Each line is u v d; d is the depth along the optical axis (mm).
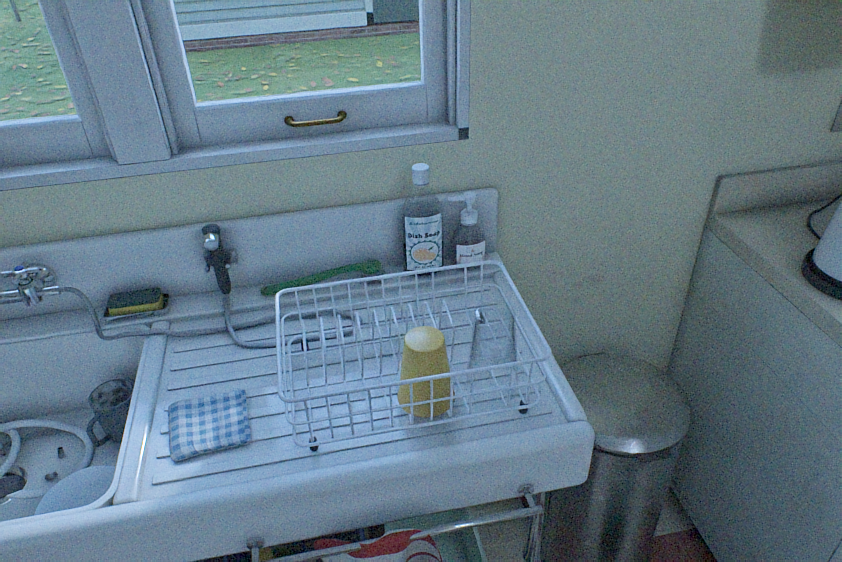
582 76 1226
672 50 1233
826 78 1339
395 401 1048
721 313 1480
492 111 1229
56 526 861
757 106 1343
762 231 1395
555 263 1471
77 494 1090
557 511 1580
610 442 1358
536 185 1343
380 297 1280
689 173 1405
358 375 1095
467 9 1112
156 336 1186
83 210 1176
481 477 966
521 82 1208
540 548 1179
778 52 1282
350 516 955
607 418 1392
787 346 1281
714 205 1449
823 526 1252
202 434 990
